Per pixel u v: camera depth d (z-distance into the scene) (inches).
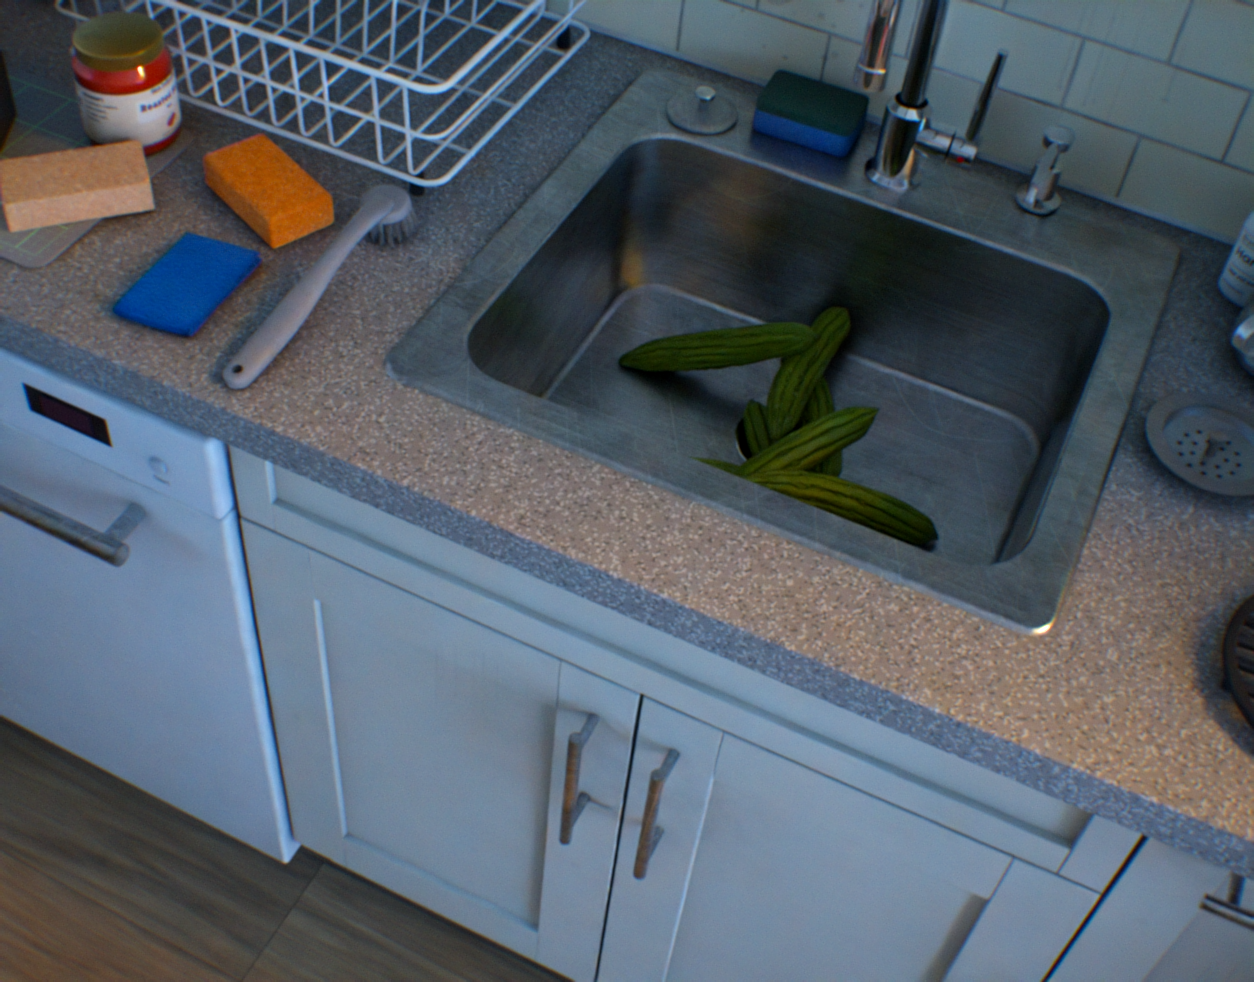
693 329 58.56
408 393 45.53
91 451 51.47
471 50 58.51
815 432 50.80
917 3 53.46
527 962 70.95
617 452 44.38
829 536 42.85
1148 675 40.54
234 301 47.68
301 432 44.09
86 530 51.64
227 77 56.03
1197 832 37.91
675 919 56.58
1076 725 39.25
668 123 56.03
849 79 56.72
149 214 50.26
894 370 57.74
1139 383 48.50
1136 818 38.59
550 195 52.47
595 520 42.72
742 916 54.85
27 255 48.22
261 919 71.25
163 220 50.11
